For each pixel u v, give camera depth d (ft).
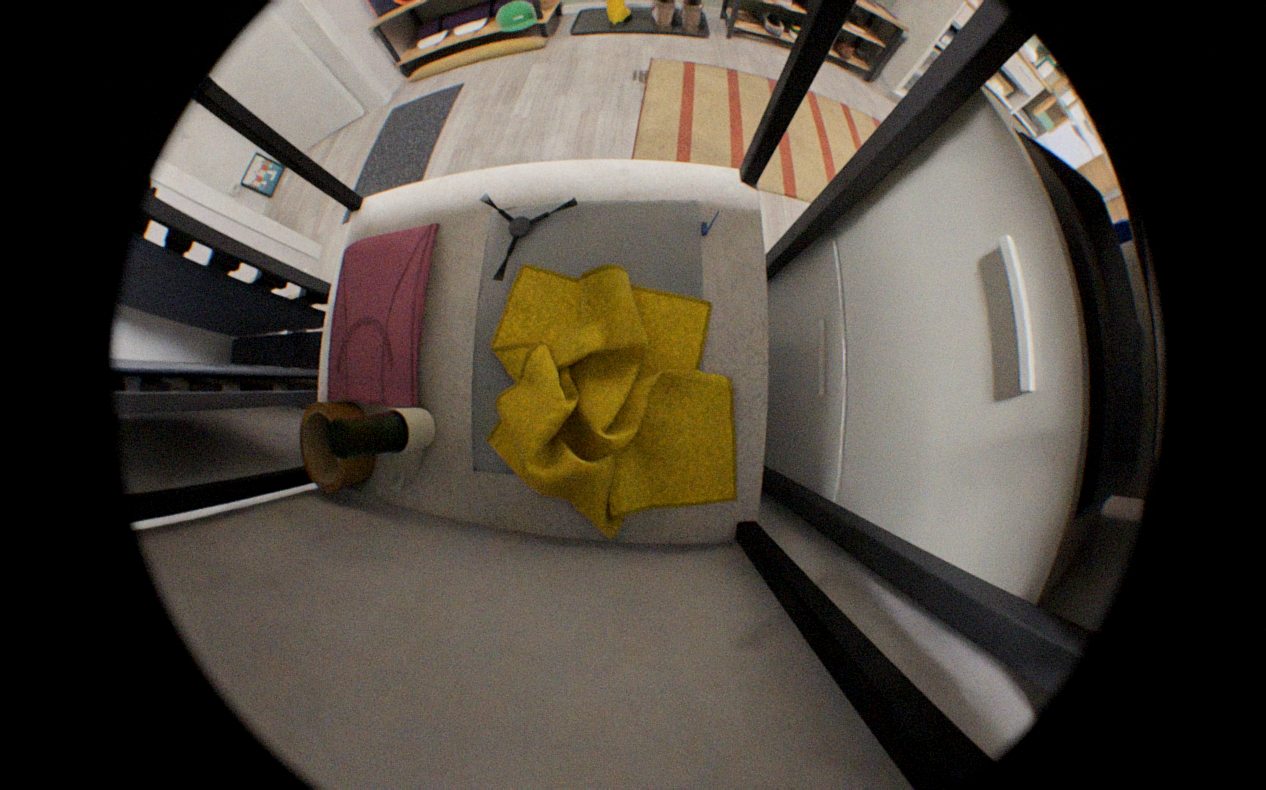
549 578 0.696
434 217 0.948
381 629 0.349
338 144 2.760
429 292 0.932
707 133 2.689
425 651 0.343
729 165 2.665
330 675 0.176
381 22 1.404
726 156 2.671
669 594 0.660
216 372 0.468
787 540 0.936
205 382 0.458
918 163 0.492
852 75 2.838
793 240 1.117
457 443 0.905
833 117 2.738
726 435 0.904
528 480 0.826
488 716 0.248
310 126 2.303
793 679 0.340
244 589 0.189
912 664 0.267
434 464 0.900
